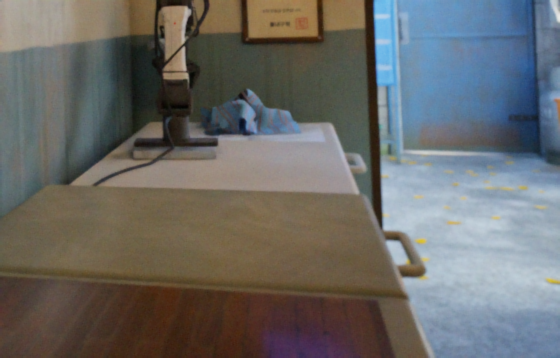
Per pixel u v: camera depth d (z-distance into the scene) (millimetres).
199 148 1696
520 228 3850
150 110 2367
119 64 2216
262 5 2272
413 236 3771
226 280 815
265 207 1114
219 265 861
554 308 2816
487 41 5814
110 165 1620
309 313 712
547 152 5413
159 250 924
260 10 2273
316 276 815
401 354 623
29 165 1430
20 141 1388
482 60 5822
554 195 4499
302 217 1053
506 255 3437
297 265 852
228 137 1944
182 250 921
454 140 5868
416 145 5942
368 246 913
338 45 2217
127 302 754
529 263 3320
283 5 2255
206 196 1194
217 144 1715
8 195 1320
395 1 5942
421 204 4389
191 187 1385
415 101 5948
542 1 5662
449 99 5881
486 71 5813
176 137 1732
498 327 2664
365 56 2197
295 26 2245
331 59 2222
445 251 3521
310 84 2237
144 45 2375
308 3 2236
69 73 1711
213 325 691
